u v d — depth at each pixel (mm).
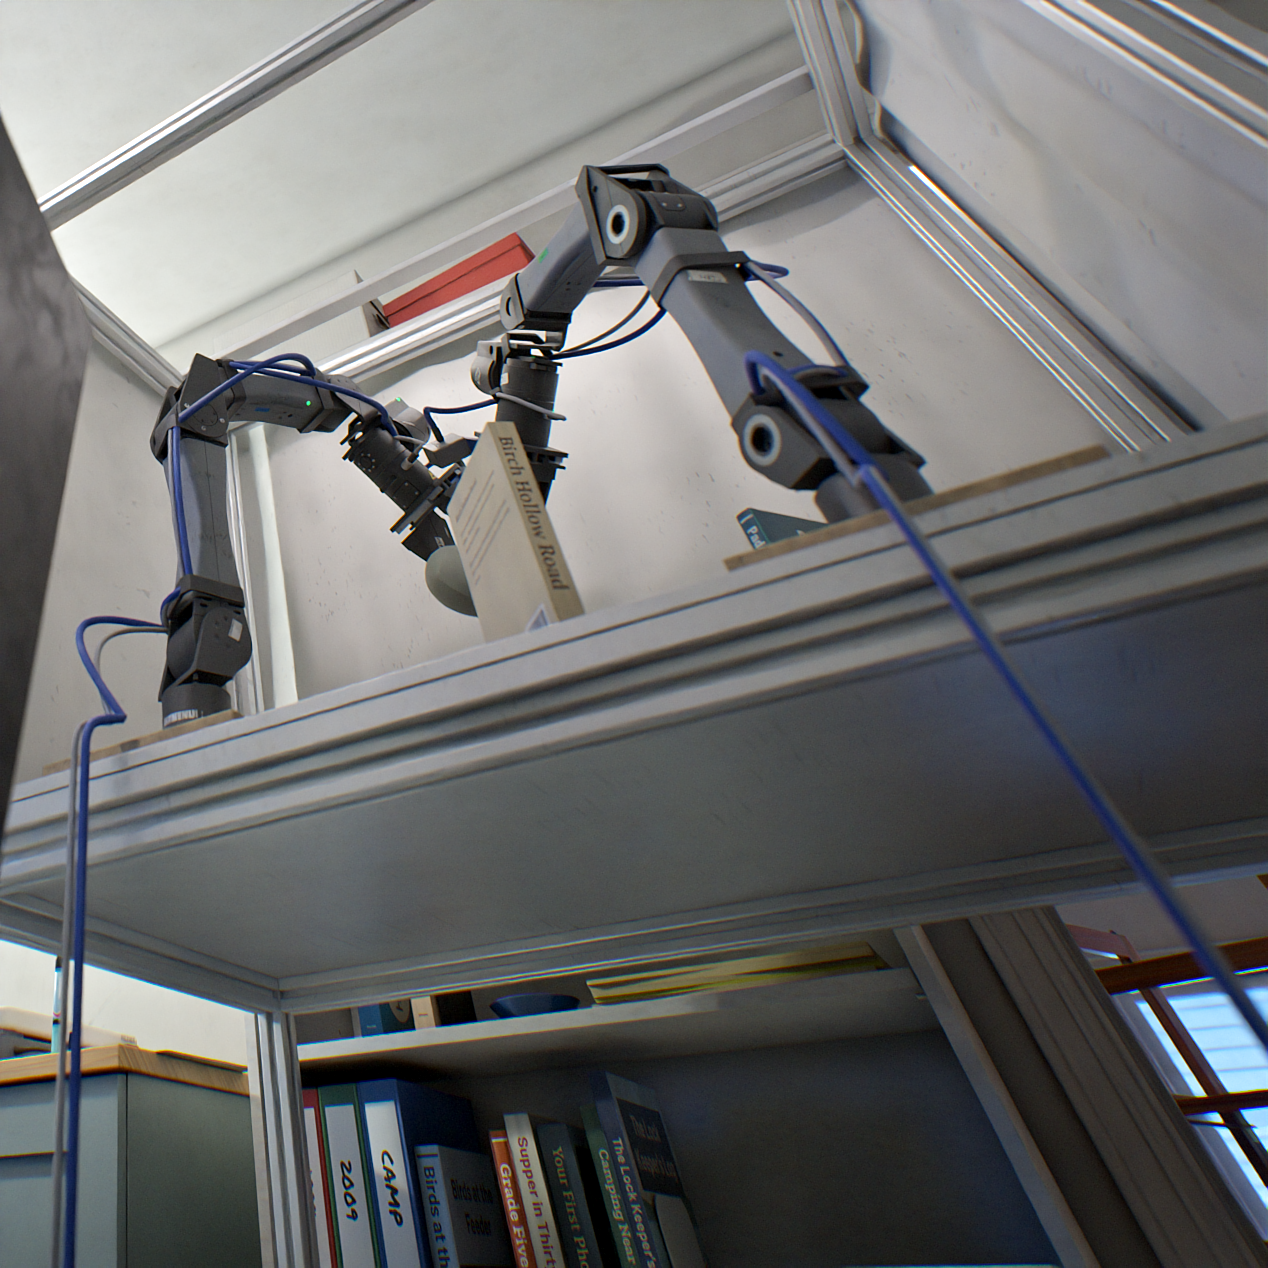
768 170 1410
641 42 2145
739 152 2017
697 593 574
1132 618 477
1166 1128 982
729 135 2058
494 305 1564
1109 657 577
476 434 1169
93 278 2630
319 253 2572
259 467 1753
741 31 2128
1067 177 956
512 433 767
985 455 1084
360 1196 1126
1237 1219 952
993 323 1150
